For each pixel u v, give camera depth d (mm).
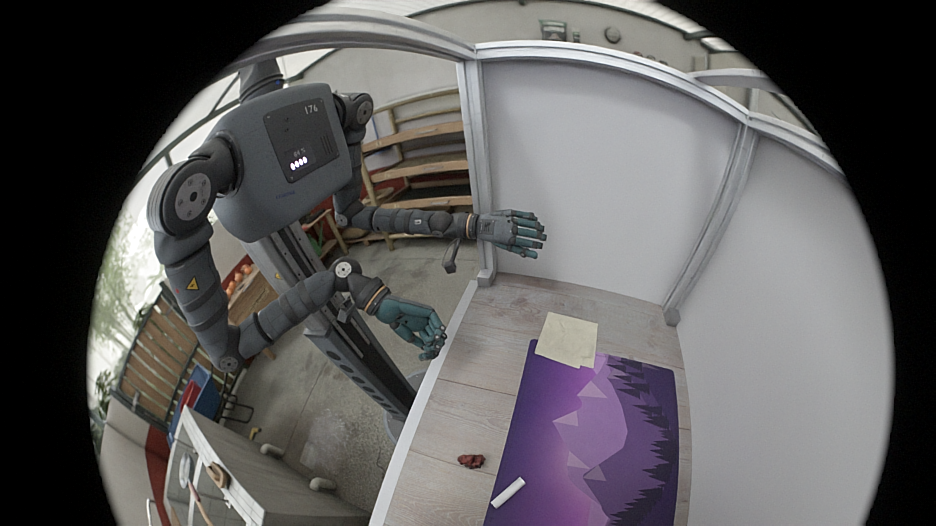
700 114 141
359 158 333
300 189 198
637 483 376
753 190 173
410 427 472
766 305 214
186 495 467
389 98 1155
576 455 417
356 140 280
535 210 493
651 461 393
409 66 841
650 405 452
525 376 508
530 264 641
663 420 432
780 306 180
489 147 375
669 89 131
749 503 183
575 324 566
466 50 139
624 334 553
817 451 83
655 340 539
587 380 493
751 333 258
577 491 384
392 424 1045
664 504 346
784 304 170
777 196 117
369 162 1839
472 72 200
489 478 411
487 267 655
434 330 429
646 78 132
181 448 512
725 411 311
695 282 452
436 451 442
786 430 153
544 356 527
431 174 1937
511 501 385
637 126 239
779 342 186
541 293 637
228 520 519
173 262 75
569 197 438
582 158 347
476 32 524
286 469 1016
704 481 317
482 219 442
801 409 129
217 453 499
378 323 1680
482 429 459
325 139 188
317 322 477
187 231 76
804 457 105
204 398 856
